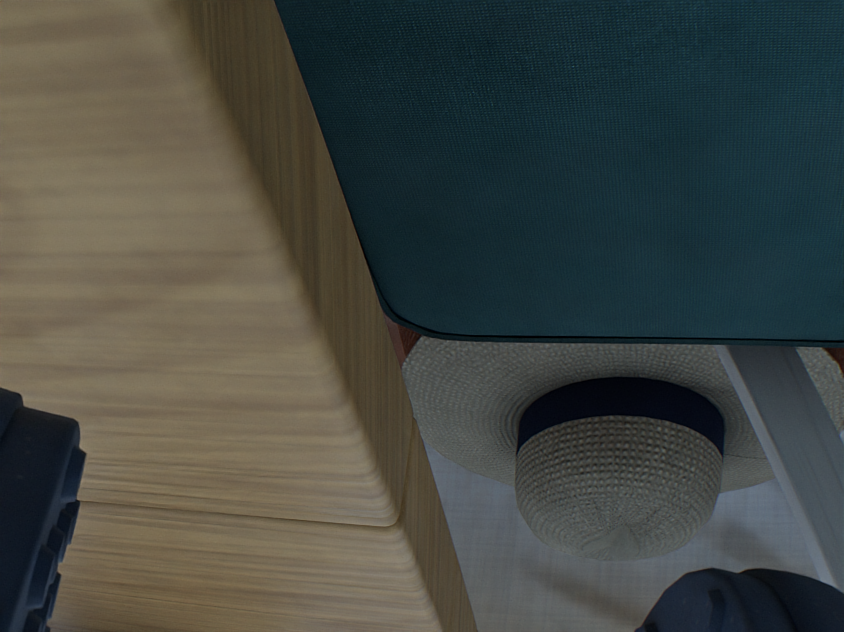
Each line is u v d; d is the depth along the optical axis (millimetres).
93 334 126
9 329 129
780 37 312
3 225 109
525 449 841
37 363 136
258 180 95
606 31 334
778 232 396
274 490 156
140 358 128
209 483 160
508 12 340
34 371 138
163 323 119
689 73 340
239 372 126
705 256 424
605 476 763
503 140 398
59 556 56
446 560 206
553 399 818
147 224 102
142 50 81
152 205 99
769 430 486
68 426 58
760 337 468
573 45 344
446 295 505
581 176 403
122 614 248
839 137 342
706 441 759
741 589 55
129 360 129
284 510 163
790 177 369
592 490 772
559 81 361
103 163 95
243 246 102
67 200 102
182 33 80
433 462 1379
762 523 1140
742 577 57
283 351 119
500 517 1305
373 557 173
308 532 169
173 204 99
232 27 88
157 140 91
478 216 444
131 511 180
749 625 53
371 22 363
